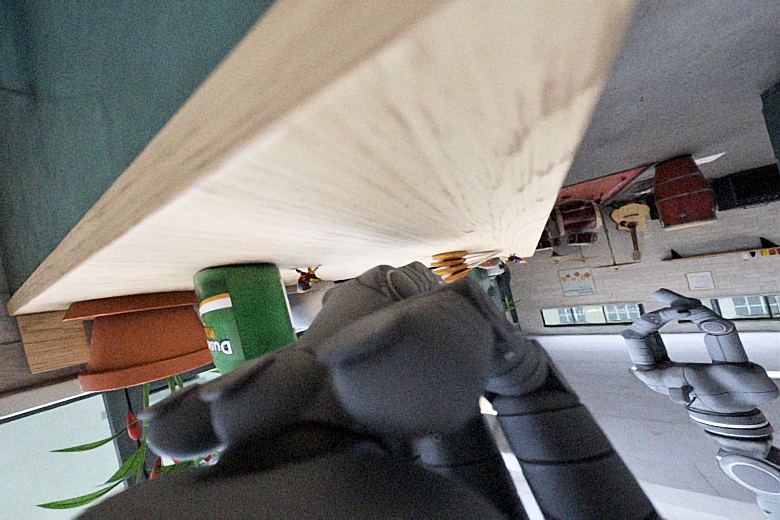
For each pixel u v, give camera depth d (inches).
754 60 39.22
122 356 9.24
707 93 46.33
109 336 9.38
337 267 10.41
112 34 2.78
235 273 5.76
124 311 9.09
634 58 35.22
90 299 8.99
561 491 2.70
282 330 6.24
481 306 2.30
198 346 10.93
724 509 40.64
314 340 2.78
